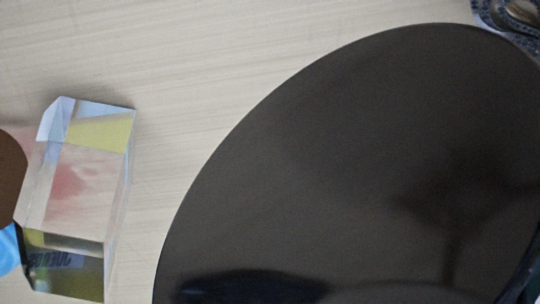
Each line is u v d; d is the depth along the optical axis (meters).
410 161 0.152
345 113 0.169
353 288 0.144
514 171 0.138
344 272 0.147
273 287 0.154
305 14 0.296
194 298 0.164
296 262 0.154
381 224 0.148
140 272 0.463
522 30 0.290
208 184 0.181
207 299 0.162
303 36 0.304
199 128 0.354
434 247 0.139
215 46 0.314
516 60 0.151
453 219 0.140
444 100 0.155
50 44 0.323
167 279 0.171
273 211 0.165
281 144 0.174
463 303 0.130
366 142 0.161
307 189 0.163
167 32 0.311
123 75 0.333
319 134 0.170
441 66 0.161
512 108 0.145
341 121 0.168
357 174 0.158
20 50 0.328
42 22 0.314
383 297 0.139
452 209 0.141
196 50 0.317
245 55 0.316
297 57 0.314
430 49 0.165
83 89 0.342
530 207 0.133
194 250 0.172
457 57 0.160
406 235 0.143
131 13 0.305
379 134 0.160
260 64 0.319
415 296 0.136
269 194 0.168
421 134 0.154
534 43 0.287
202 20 0.304
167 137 0.362
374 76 0.170
